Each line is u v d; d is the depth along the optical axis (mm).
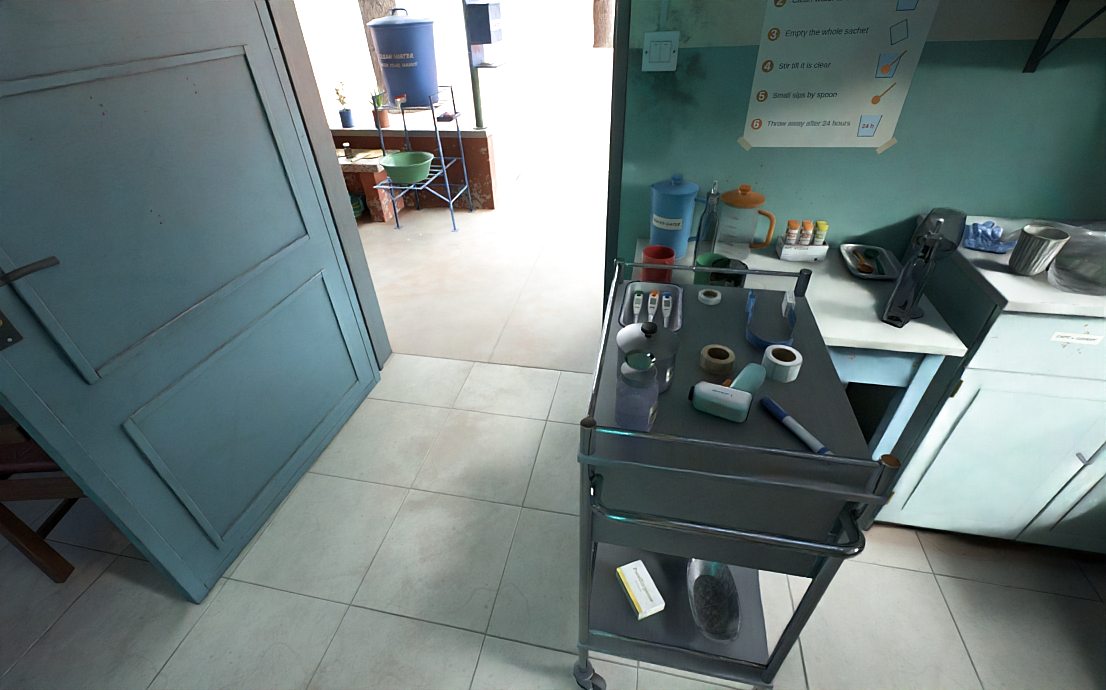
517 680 1227
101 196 1041
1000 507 1317
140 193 1116
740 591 1135
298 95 1572
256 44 1360
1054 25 1068
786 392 783
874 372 1150
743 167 1373
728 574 1134
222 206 1320
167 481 1257
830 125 1269
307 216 1628
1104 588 1348
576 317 2536
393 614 1371
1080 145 1186
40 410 983
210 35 1229
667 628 1077
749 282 1300
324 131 1728
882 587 1374
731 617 1079
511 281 2870
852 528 638
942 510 1367
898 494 1371
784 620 1315
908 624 1294
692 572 1155
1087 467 1191
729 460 679
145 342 1160
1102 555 1415
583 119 6122
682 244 1396
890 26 1130
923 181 1301
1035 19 1073
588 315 2546
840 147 1295
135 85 1078
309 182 1618
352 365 1965
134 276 1125
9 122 886
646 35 1215
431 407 2037
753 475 657
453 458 1812
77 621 1388
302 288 1636
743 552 790
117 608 1414
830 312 1172
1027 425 1155
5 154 886
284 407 1635
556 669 1243
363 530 1586
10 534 1343
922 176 1294
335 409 1886
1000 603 1327
